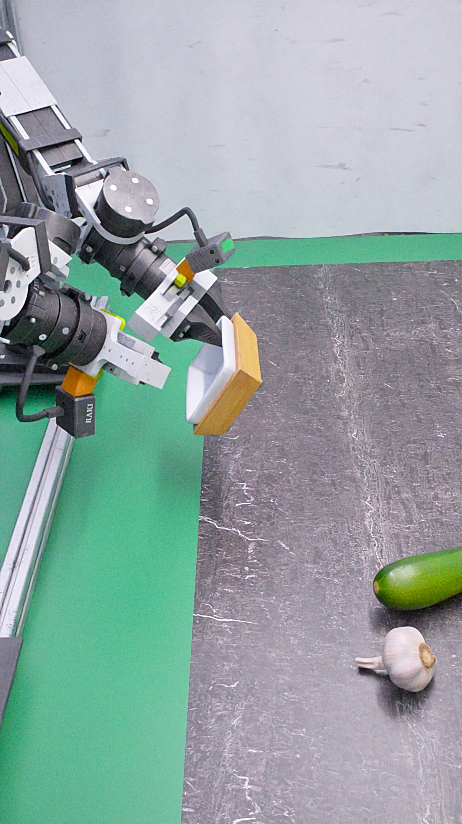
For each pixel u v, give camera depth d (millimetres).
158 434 1048
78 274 1458
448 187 1487
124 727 698
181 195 1514
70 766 669
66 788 652
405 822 615
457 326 1242
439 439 1012
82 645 773
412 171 1481
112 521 916
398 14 1327
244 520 907
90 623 795
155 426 1063
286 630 777
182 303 894
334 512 911
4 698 684
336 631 773
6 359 1122
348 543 870
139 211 831
